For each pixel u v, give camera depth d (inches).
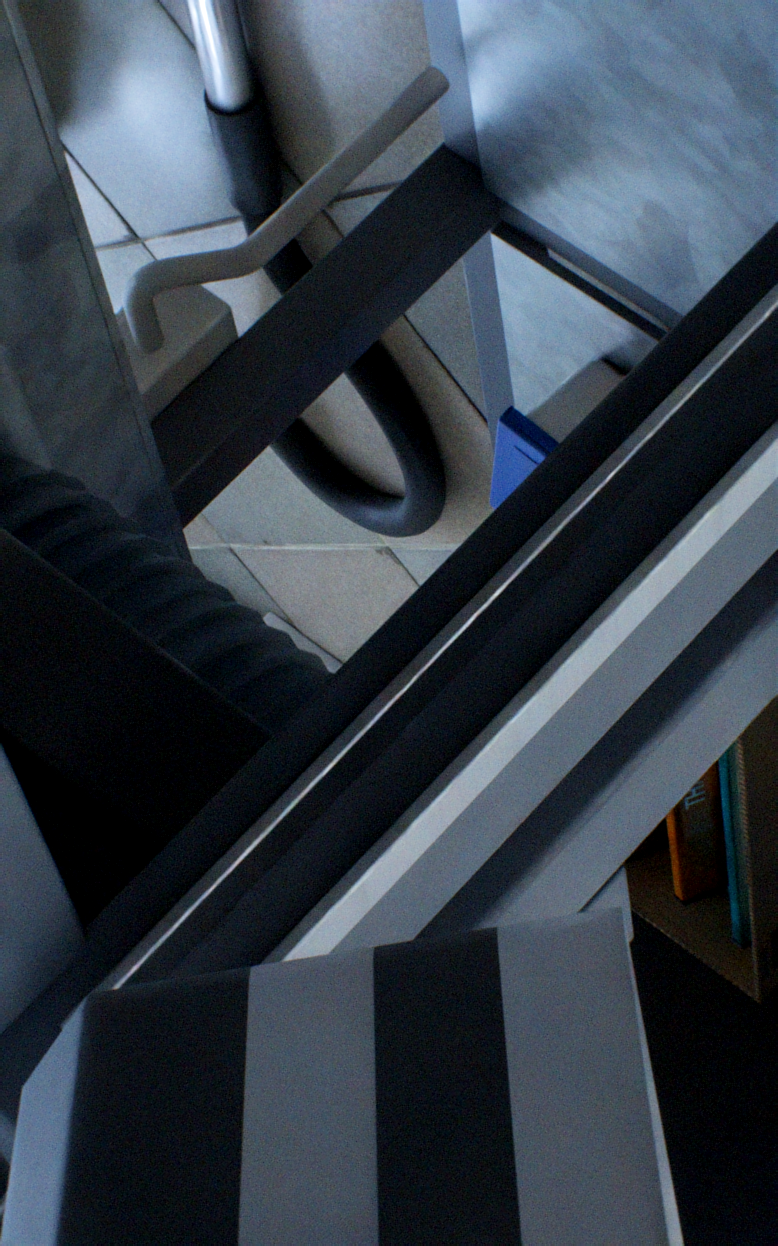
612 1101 2.80
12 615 30.85
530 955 3.02
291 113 89.18
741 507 27.21
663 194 65.03
